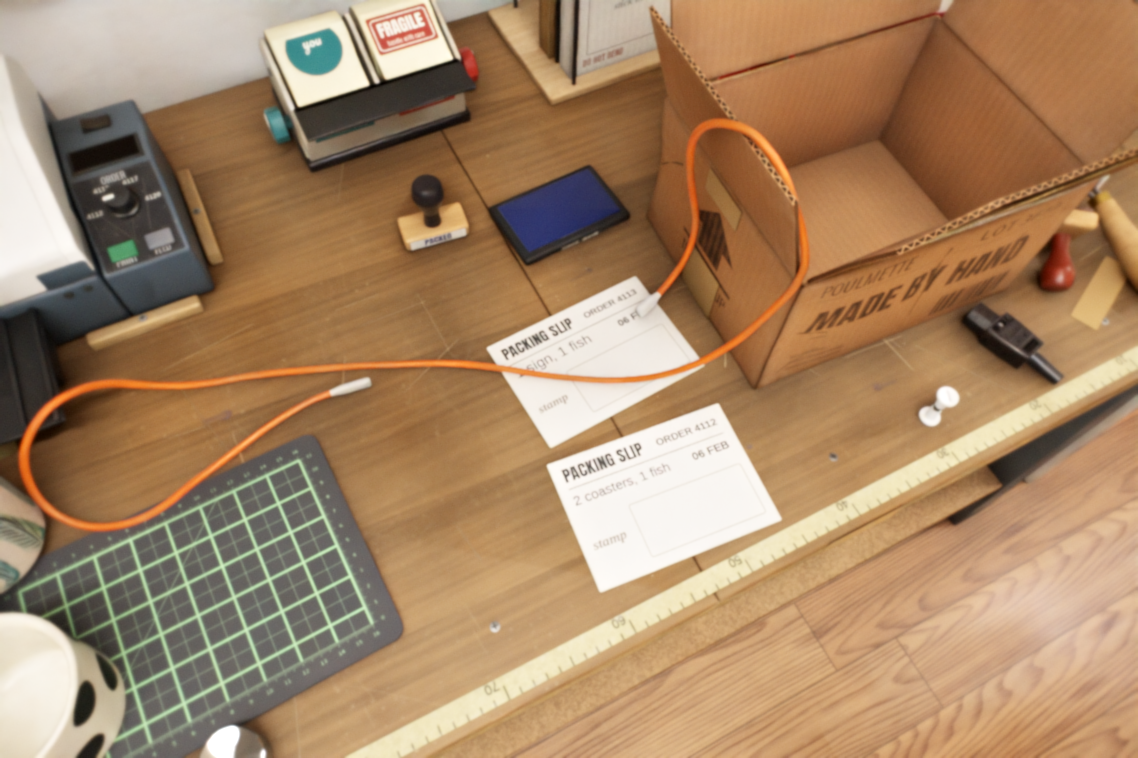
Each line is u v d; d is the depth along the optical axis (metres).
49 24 0.719
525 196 0.748
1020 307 0.717
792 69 0.665
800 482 0.630
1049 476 1.623
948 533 1.559
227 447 0.631
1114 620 1.487
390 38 0.737
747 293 0.618
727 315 0.662
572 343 0.685
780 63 0.654
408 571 0.588
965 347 0.695
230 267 0.714
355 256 0.723
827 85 0.697
